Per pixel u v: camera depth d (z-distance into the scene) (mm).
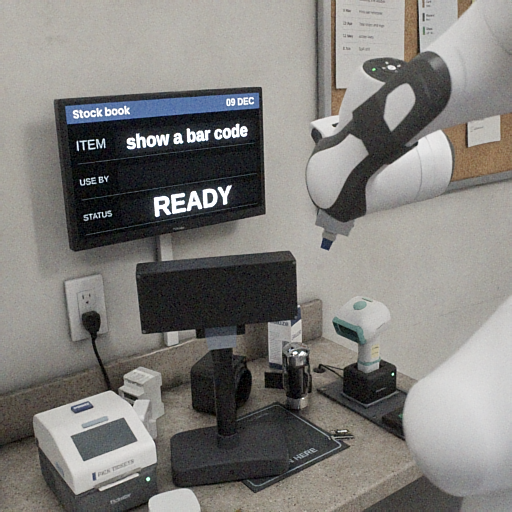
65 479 915
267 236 1412
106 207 1096
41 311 1142
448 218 1780
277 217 1417
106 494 919
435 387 496
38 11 1027
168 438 1145
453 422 474
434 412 487
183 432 1104
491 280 1976
